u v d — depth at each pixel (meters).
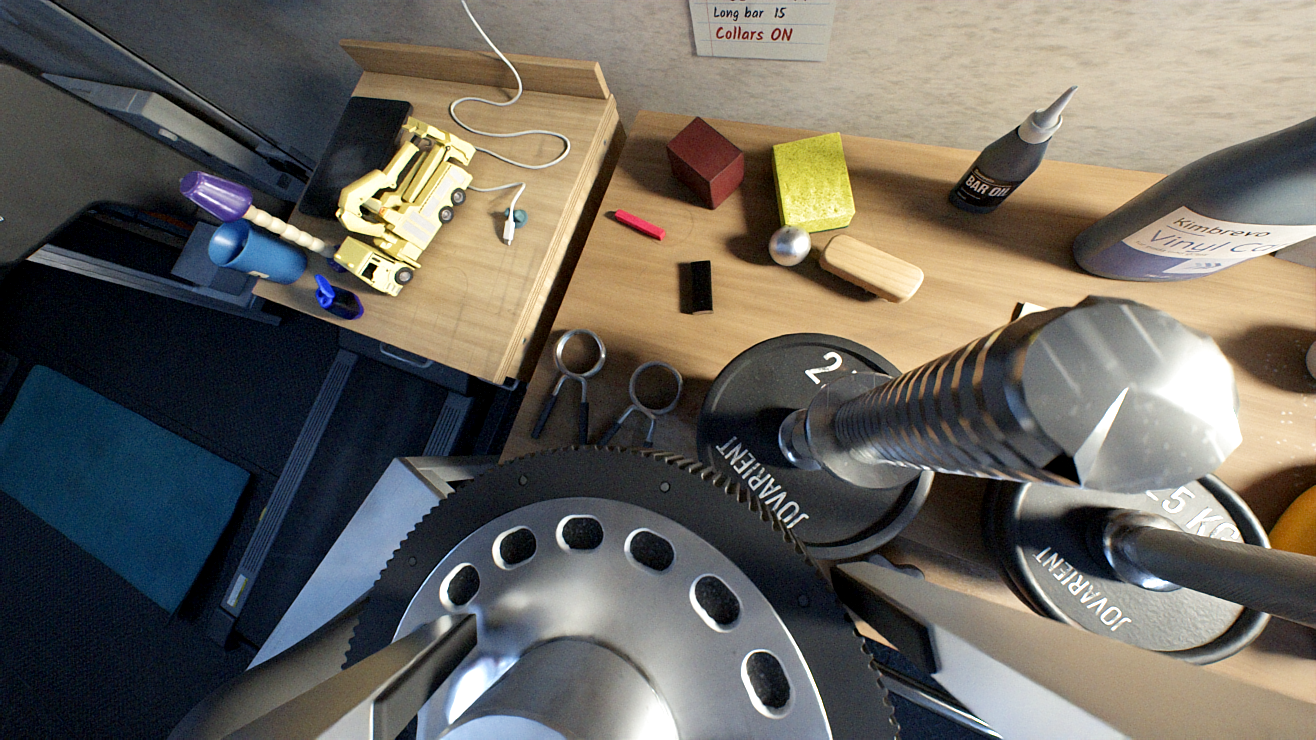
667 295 0.465
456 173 0.505
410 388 1.381
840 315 0.418
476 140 0.554
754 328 0.435
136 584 1.636
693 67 0.494
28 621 1.735
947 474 0.312
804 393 0.299
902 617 0.067
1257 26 0.298
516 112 0.549
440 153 0.494
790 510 0.285
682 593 0.085
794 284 0.435
